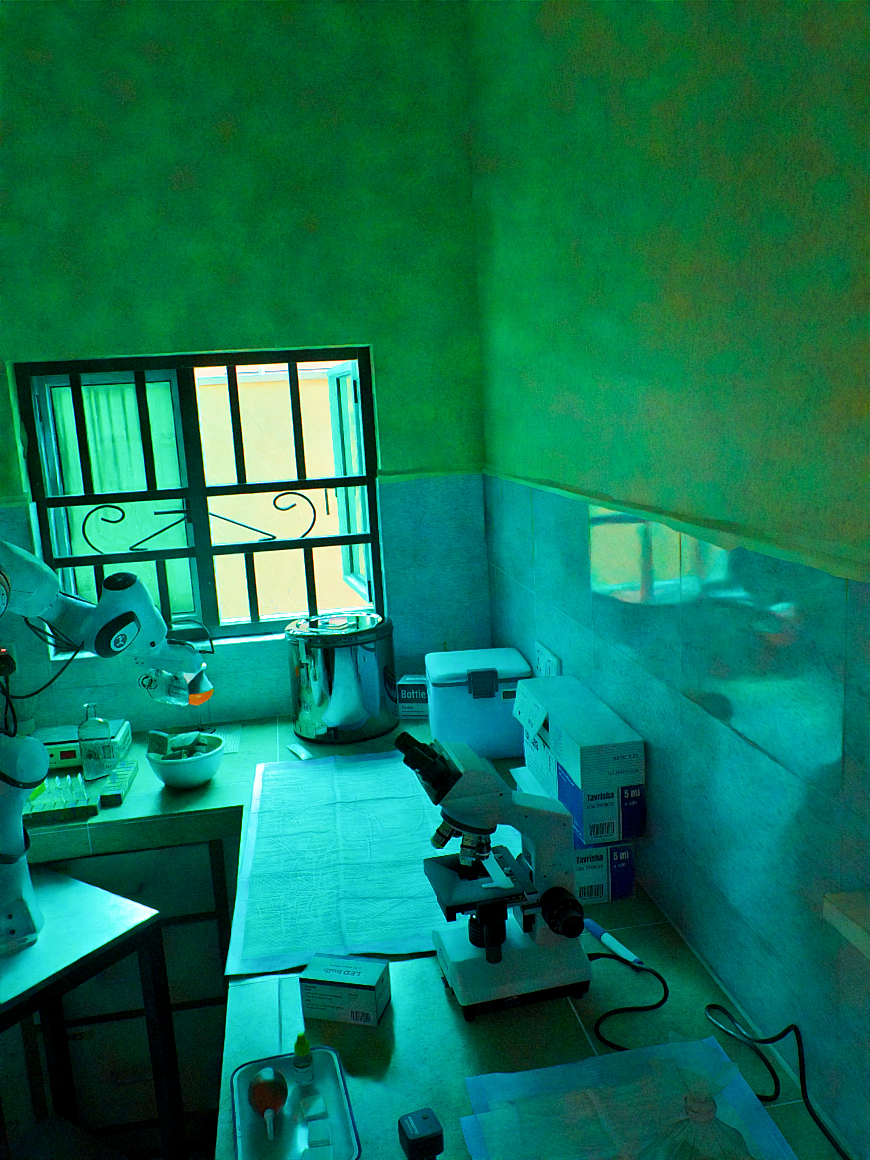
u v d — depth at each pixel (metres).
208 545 2.608
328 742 2.389
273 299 2.462
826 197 0.951
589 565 1.770
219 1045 2.194
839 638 0.978
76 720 2.554
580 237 1.694
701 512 1.295
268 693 2.631
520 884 1.289
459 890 1.291
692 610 1.331
